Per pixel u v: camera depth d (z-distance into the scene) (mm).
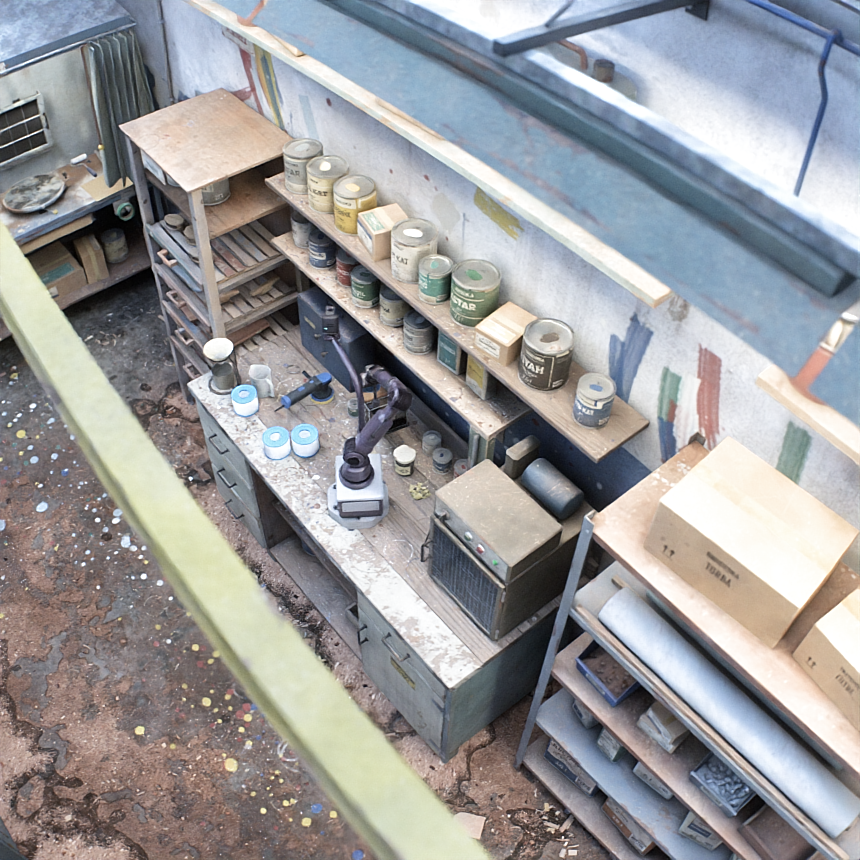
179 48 4105
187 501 1169
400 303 3241
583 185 1444
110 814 3321
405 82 1681
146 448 1227
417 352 3212
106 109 4480
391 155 3078
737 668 2009
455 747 3523
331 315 3304
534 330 2650
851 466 2078
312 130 3437
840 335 1686
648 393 2593
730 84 1846
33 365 1510
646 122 1376
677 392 2487
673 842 2821
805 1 1586
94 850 3197
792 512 2052
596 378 2582
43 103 4698
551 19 1538
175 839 3278
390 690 3575
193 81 4149
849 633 1870
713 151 1326
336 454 3593
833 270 1202
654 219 1371
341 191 3107
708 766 2559
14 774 3387
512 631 3084
